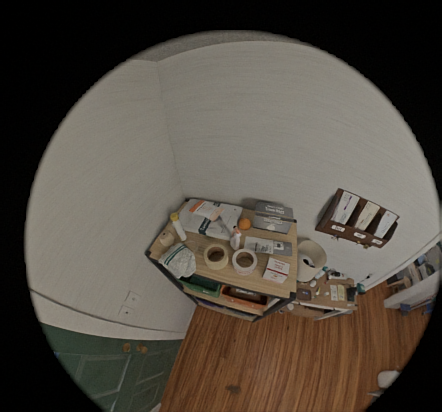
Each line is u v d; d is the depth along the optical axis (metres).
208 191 0.859
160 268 0.770
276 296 0.555
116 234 0.472
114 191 0.411
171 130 0.565
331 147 0.439
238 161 0.647
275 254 0.666
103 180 0.347
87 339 0.312
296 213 0.795
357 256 0.880
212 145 0.606
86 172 0.270
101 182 0.341
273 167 0.620
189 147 0.637
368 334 1.283
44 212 0.162
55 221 0.204
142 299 0.701
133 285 0.618
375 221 0.574
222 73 0.314
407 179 0.328
